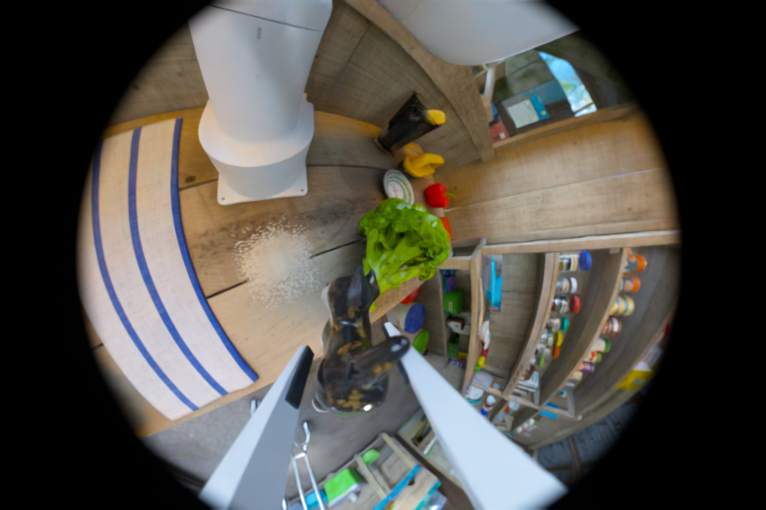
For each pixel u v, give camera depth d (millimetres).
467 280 930
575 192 237
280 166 96
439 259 136
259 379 103
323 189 190
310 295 173
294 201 162
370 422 1069
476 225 760
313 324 171
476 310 492
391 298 270
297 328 155
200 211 78
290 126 77
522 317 611
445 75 107
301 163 128
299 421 600
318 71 91
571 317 325
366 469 581
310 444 561
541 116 382
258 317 123
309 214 177
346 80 123
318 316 177
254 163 74
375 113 227
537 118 418
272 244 142
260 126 54
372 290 78
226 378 71
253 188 102
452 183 780
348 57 80
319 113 171
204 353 63
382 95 174
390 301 268
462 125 291
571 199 264
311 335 166
